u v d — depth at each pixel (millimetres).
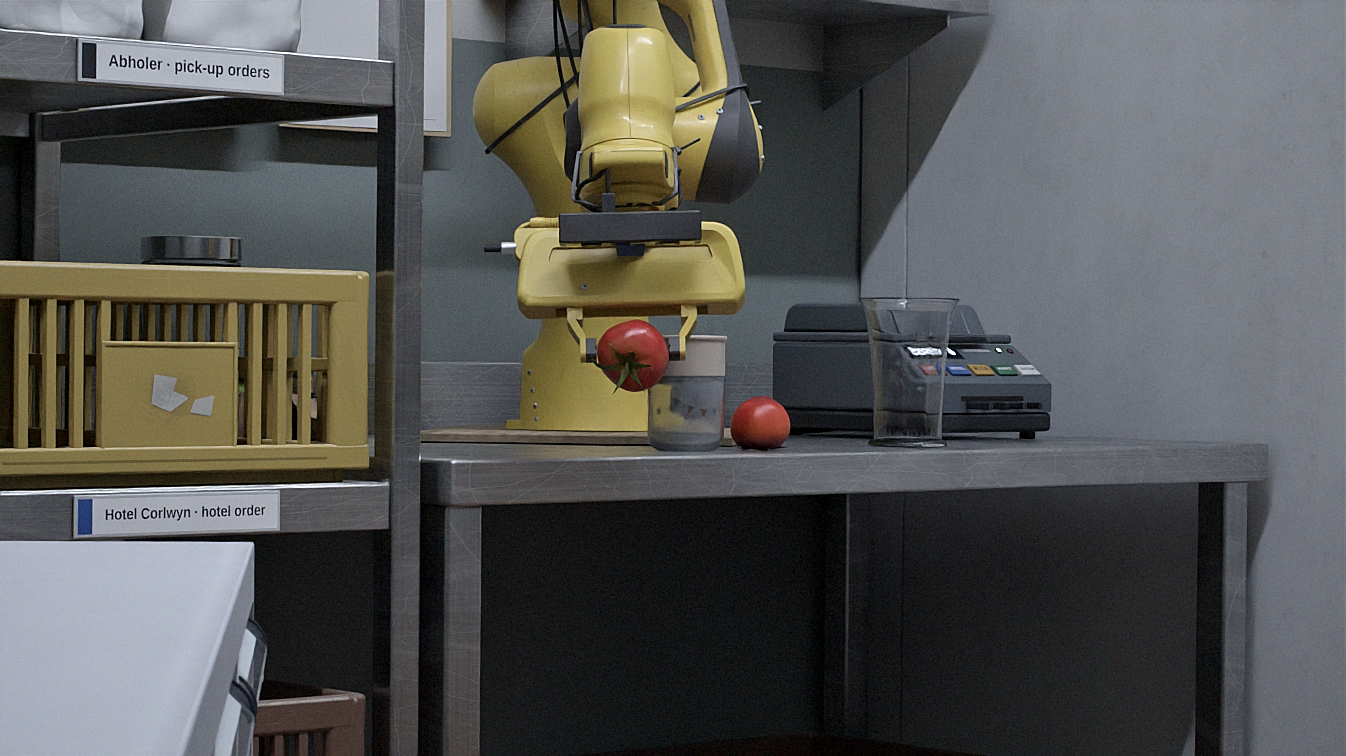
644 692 3742
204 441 2598
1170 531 3589
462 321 3553
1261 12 3492
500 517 3594
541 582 3635
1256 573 3498
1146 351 3615
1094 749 3674
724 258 2806
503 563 3598
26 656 974
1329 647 3424
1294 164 3459
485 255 3573
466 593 2747
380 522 2702
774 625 3881
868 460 3042
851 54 3875
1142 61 3619
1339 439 3415
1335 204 3418
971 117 3818
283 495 2635
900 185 3907
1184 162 3574
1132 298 3631
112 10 2574
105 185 3244
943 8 3707
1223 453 3400
